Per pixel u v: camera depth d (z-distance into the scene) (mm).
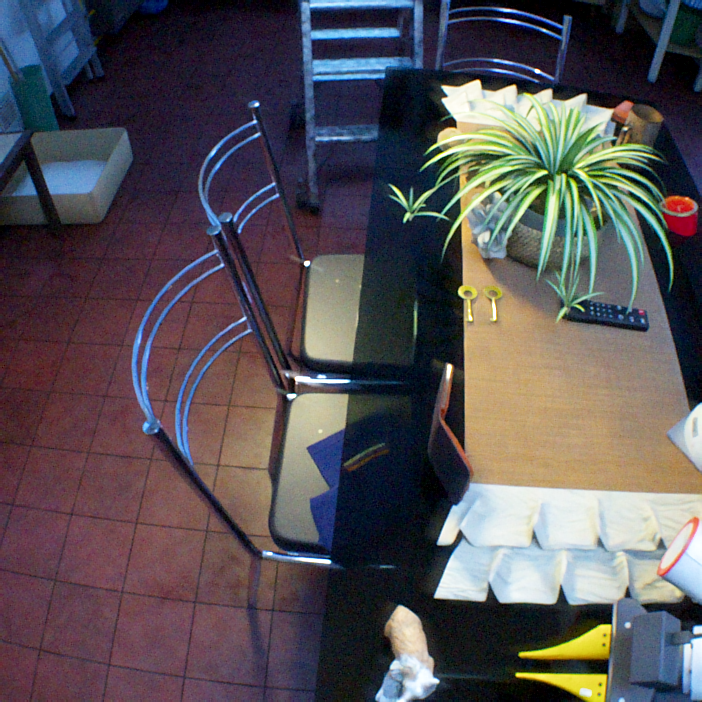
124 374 1912
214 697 1345
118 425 1800
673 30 3038
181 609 1478
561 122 1099
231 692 1355
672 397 989
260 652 1420
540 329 1073
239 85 2997
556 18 3721
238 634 1446
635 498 875
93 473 1701
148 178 2519
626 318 1068
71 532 1588
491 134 1079
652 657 469
